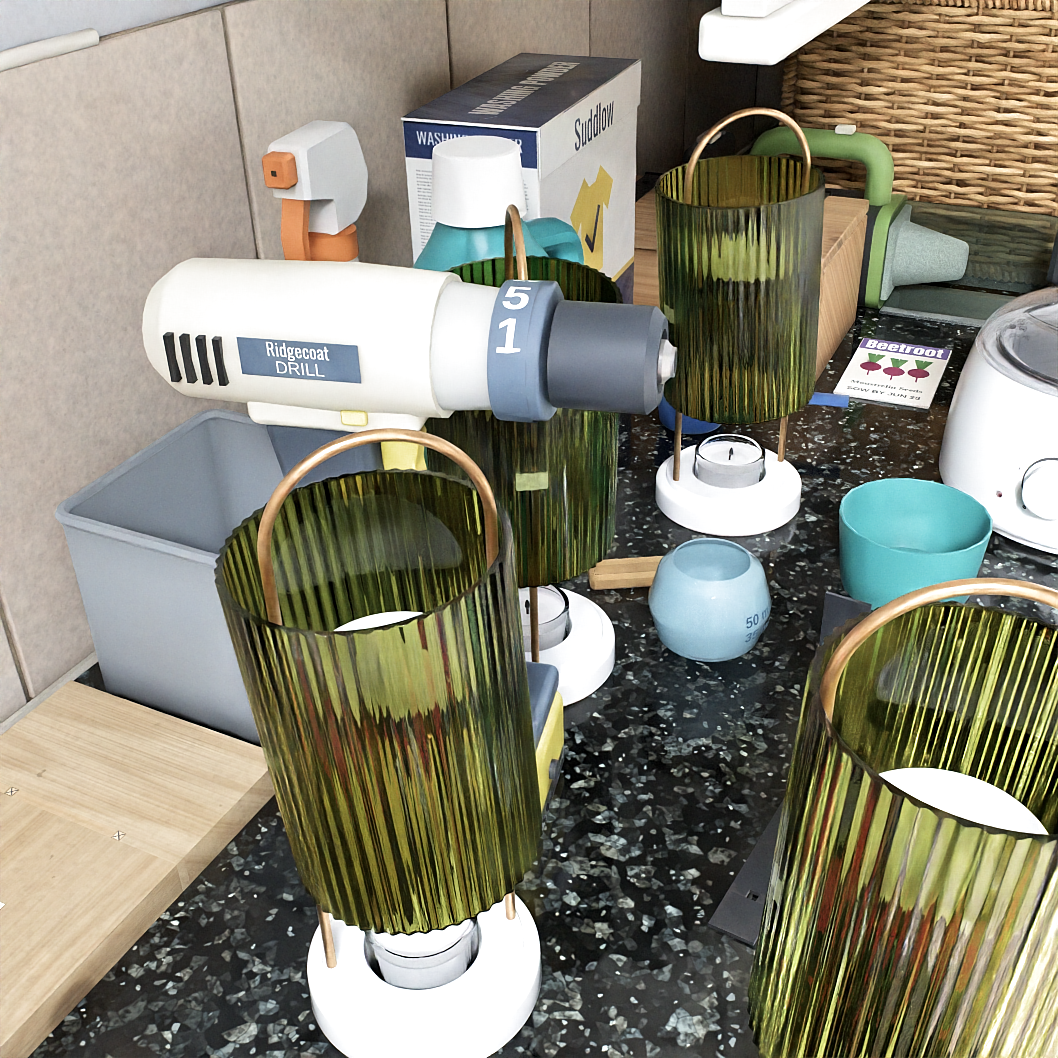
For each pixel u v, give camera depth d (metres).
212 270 0.509
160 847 0.598
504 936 0.541
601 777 0.655
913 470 0.914
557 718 0.626
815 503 0.880
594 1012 0.535
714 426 0.967
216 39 0.729
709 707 0.700
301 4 0.788
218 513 0.782
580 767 0.662
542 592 0.742
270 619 0.434
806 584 0.797
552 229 0.749
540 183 0.808
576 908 0.583
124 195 0.693
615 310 0.482
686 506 0.849
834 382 1.041
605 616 0.744
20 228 0.635
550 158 0.810
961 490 0.846
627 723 0.690
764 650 0.741
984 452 0.817
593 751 0.672
